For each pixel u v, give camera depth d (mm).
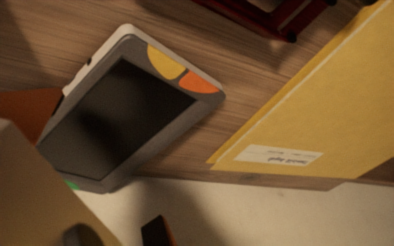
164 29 189
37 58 188
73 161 240
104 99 201
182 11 181
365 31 209
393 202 613
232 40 206
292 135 310
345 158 384
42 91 122
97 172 259
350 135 334
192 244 331
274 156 341
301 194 472
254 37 207
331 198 507
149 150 251
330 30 214
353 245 473
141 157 256
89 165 249
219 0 153
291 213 438
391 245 529
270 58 227
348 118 303
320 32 214
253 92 256
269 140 309
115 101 205
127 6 172
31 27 170
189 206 355
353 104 284
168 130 240
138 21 181
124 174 267
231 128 294
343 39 223
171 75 197
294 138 316
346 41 222
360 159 397
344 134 330
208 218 360
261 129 289
